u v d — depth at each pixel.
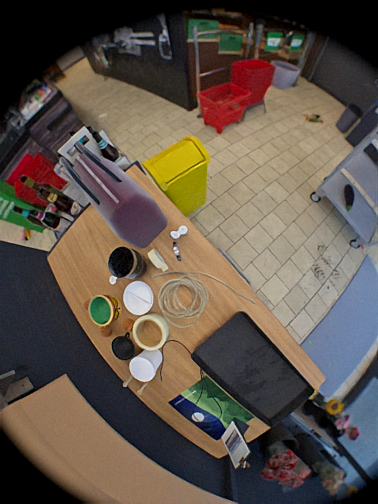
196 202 1.216
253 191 1.355
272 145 1.413
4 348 0.158
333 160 1.412
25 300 0.276
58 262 0.441
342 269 1.294
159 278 0.437
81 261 0.441
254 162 1.387
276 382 0.406
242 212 1.336
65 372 0.267
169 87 1.242
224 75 1.163
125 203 0.252
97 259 0.442
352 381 1.187
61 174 0.445
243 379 0.407
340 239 1.321
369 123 0.993
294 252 1.307
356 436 0.600
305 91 1.566
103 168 0.217
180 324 0.426
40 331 0.273
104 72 1.540
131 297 0.425
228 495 0.235
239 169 1.377
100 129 1.463
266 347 0.416
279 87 1.517
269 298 1.273
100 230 0.450
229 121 1.302
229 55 0.911
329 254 1.307
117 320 0.426
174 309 0.429
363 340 1.224
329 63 1.067
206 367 0.398
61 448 0.086
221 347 0.416
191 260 0.441
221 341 0.418
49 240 1.321
